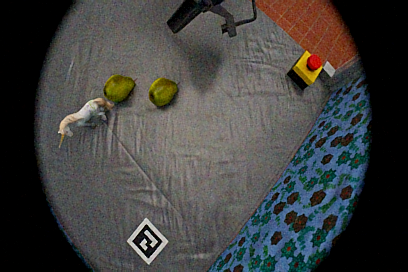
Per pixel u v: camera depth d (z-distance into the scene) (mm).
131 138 414
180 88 441
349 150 236
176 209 386
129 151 408
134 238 370
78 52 458
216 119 428
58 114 421
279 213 298
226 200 392
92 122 419
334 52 1373
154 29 474
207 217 384
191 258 366
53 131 412
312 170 299
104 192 388
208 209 388
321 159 296
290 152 416
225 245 373
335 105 380
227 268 301
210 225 381
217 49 465
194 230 378
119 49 460
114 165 401
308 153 355
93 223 373
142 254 364
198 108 432
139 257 362
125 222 377
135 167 402
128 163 403
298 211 256
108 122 420
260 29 482
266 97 442
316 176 276
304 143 405
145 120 423
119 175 397
